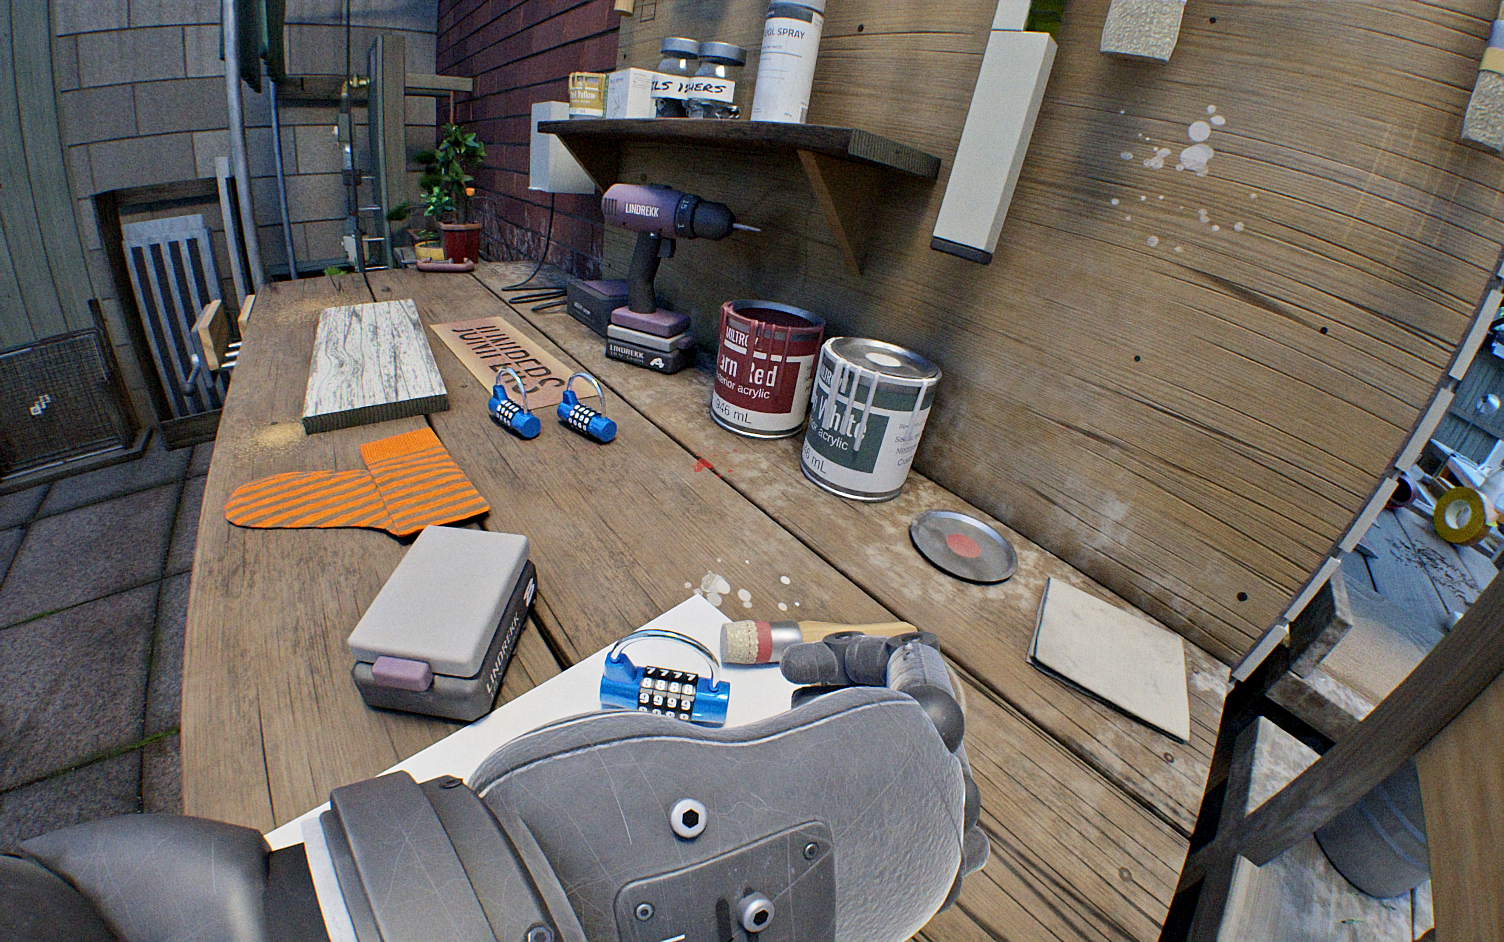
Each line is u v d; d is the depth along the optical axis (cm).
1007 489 47.0
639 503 41.8
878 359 45.5
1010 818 23.5
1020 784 25.3
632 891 6.8
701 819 7.5
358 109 167.7
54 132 93.0
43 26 73.0
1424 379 21.7
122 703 78.1
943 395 49.7
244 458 36.7
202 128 131.4
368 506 34.5
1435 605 50.1
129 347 130.1
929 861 9.6
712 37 58.7
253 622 24.5
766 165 58.3
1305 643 35.8
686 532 39.7
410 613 23.1
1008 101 32.5
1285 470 29.6
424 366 53.1
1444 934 9.2
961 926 18.8
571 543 36.4
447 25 158.5
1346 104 20.8
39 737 62.5
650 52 68.4
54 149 95.5
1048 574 42.3
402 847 5.3
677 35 63.2
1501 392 260.5
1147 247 33.1
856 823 8.8
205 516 30.2
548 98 106.1
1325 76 21.1
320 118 159.7
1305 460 28.4
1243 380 30.5
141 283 130.6
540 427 47.6
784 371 50.9
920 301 48.8
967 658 33.0
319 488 35.0
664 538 38.7
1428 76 16.6
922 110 42.7
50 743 63.0
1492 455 155.6
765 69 44.6
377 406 44.6
